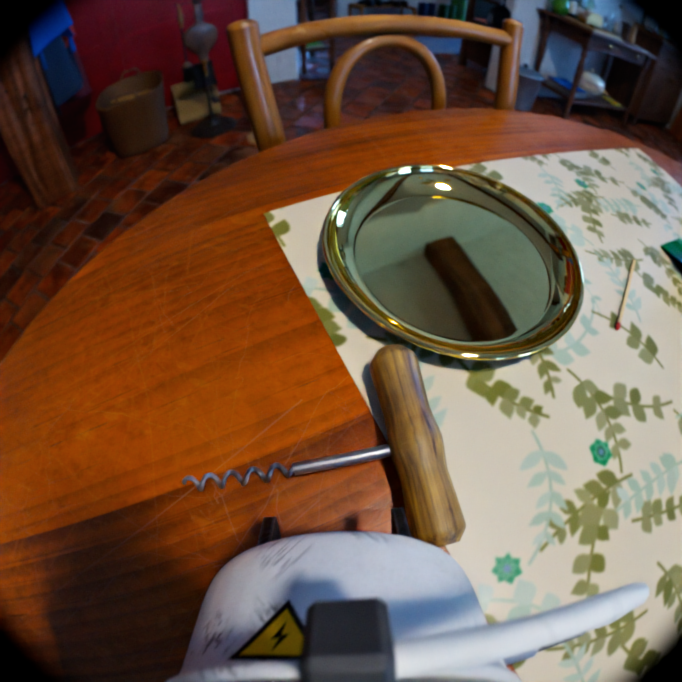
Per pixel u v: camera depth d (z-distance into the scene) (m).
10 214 1.541
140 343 0.224
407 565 0.081
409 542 0.092
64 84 1.248
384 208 0.288
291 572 0.079
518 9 1.674
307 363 0.219
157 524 0.168
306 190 0.302
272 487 0.182
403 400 0.181
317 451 0.193
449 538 0.148
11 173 1.729
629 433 0.195
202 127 1.811
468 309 0.239
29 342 0.222
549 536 0.166
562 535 0.166
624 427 0.197
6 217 1.530
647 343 0.230
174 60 1.802
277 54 2.032
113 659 0.124
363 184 0.283
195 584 0.154
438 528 0.149
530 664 0.129
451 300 0.242
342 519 0.175
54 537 0.156
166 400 0.205
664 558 0.149
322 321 0.233
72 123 1.761
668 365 0.220
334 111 0.419
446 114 0.394
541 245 0.272
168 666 0.128
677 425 0.195
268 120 0.354
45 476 0.174
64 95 1.292
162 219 0.286
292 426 0.200
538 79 1.880
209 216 0.286
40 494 0.168
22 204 1.580
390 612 0.066
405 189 0.298
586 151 0.380
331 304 0.240
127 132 1.579
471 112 0.404
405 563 0.082
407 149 0.342
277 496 0.180
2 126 1.085
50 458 0.180
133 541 0.162
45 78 1.219
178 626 0.141
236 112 1.939
